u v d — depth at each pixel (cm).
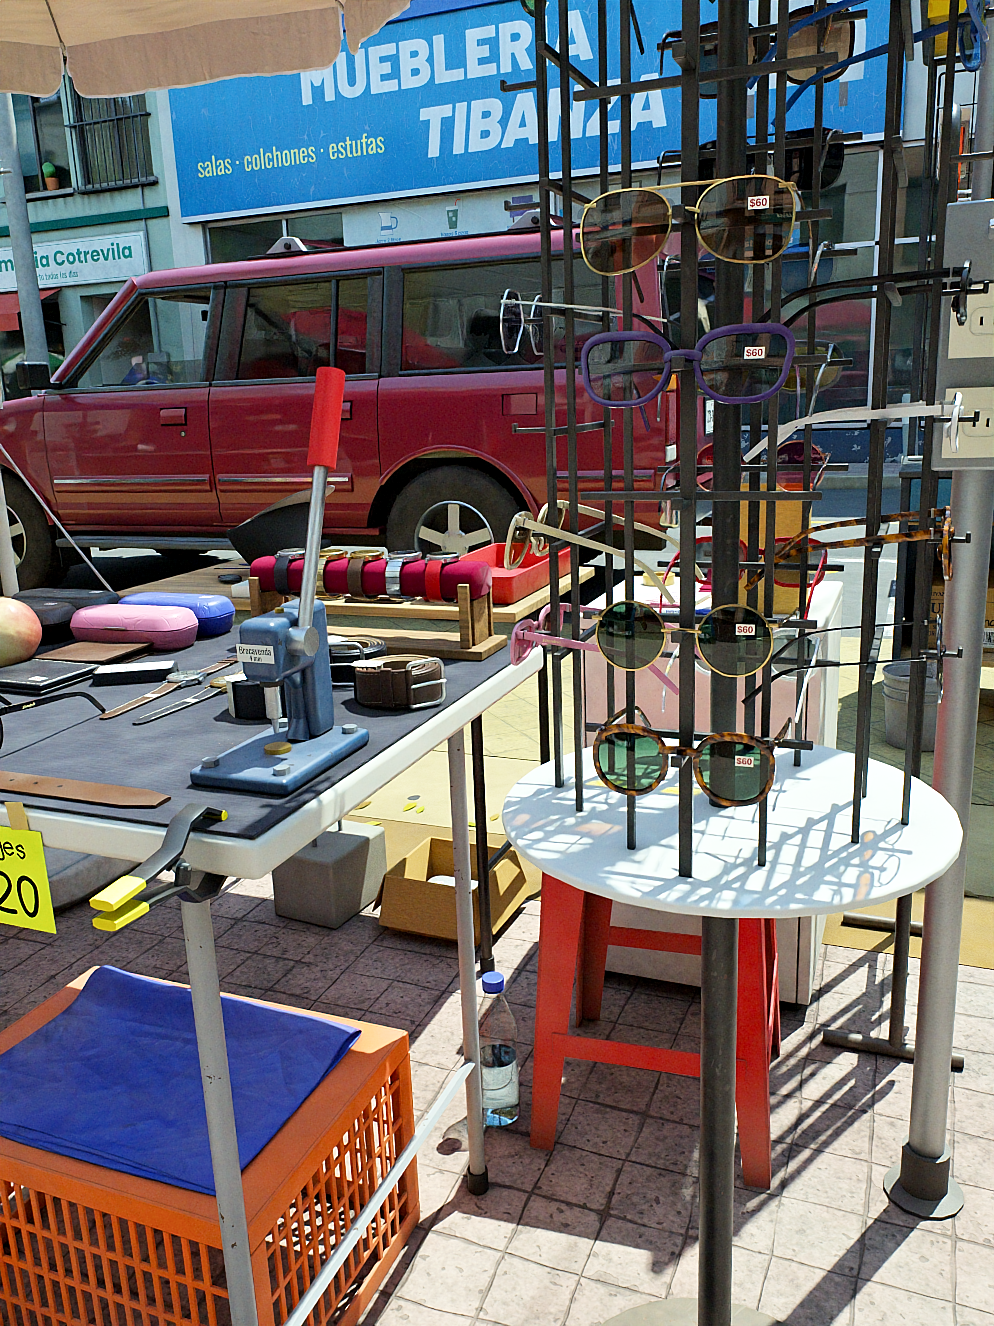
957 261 106.4
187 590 205.3
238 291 515.2
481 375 468.1
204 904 82.5
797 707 97.6
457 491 484.3
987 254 105.3
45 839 80.5
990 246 105.0
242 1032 131.4
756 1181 142.2
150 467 542.2
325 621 89.1
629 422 74.6
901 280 70.6
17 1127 116.7
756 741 71.5
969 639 119.7
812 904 73.0
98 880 233.4
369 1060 126.9
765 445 76.8
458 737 127.3
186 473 534.8
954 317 107.0
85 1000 139.8
